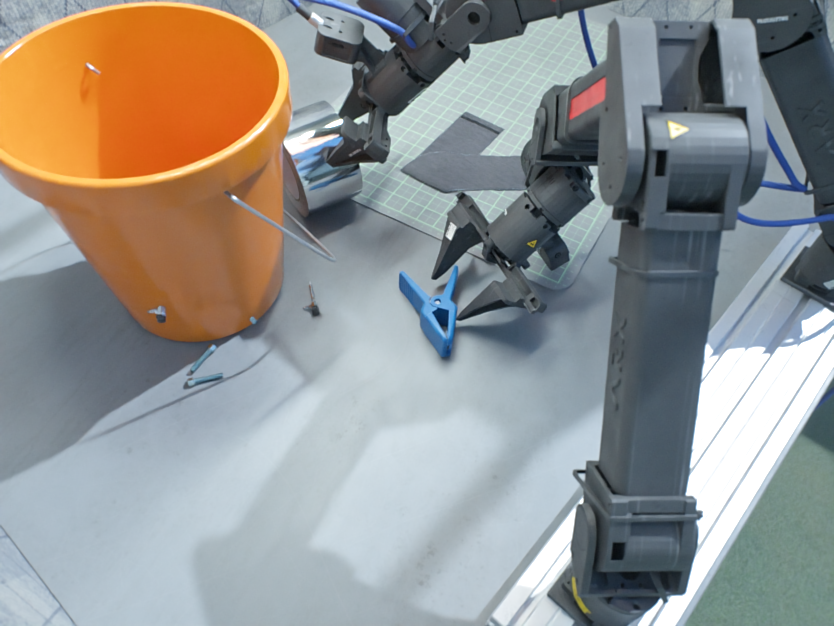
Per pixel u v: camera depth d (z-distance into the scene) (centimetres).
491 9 61.6
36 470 65.1
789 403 68.9
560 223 69.3
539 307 69.8
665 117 40.0
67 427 67.9
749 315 75.5
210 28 65.7
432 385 72.4
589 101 52.2
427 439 68.6
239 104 70.7
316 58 107.6
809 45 56.1
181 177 51.1
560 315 78.7
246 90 68.7
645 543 45.8
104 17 64.1
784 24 53.9
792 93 59.6
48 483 64.4
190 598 58.7
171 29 66.4
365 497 64.7
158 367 72.5
